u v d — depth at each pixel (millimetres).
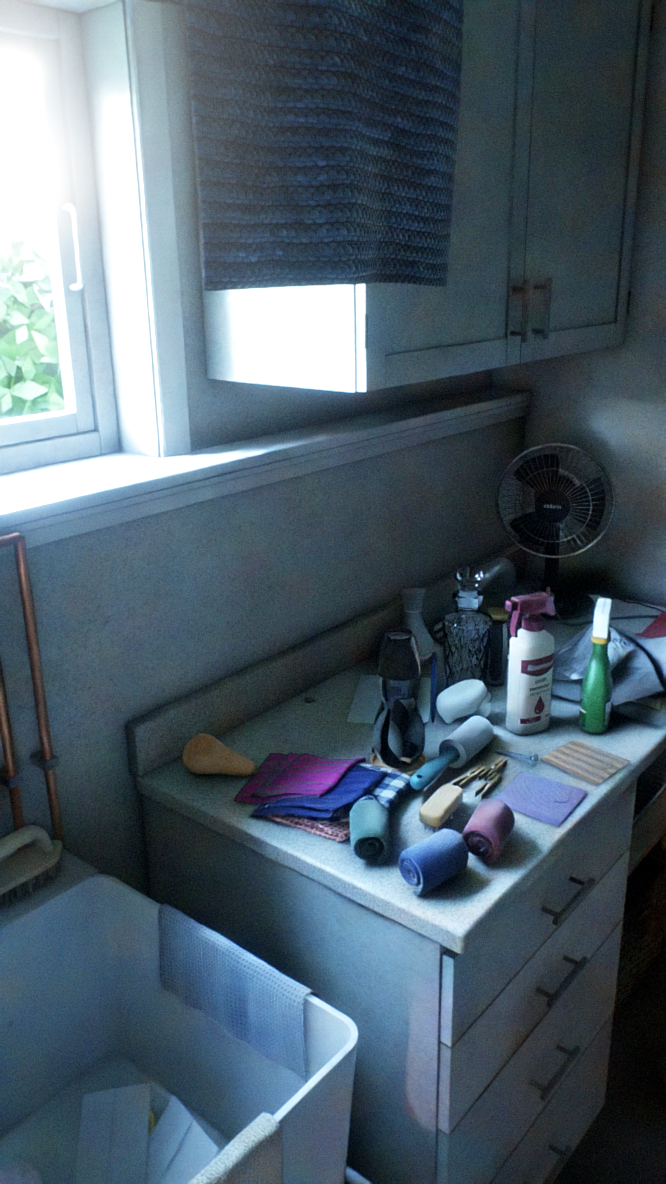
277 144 391
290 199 401
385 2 419
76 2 1392
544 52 1652
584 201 1883
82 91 1481
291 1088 1195
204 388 1665
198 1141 1167
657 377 2145
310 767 1535
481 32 1509
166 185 1498
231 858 1466
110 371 1626
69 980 1367
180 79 1498
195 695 1633
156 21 1425
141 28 1413
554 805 1443
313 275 413
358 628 1946
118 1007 1421
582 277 1940
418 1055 1310
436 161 475
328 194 405
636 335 2149
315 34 386
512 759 1589
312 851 1351
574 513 2146
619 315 2099
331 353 1472
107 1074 1419
